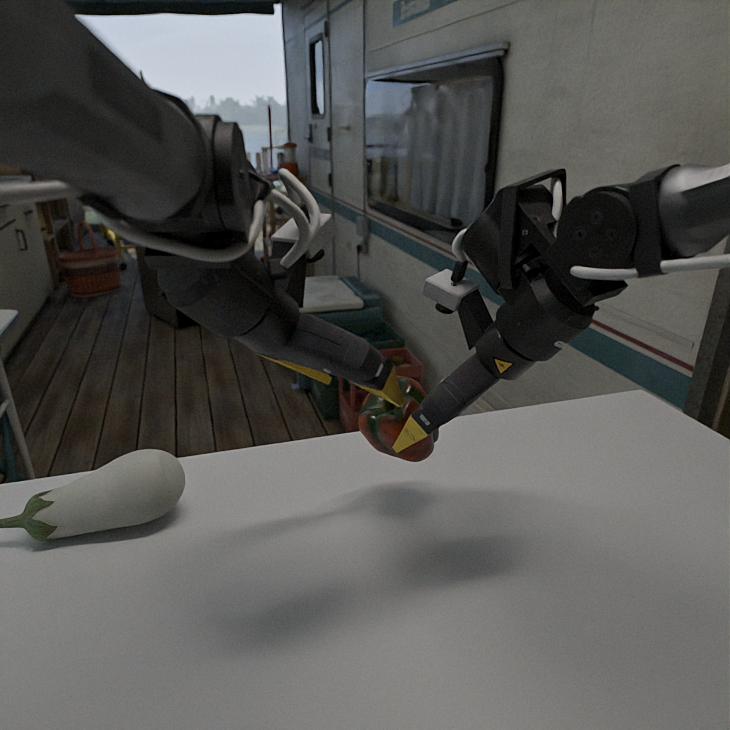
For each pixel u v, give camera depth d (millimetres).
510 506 646
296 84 4214
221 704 427
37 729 409
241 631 488
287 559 568
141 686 441
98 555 574
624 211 353
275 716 418
